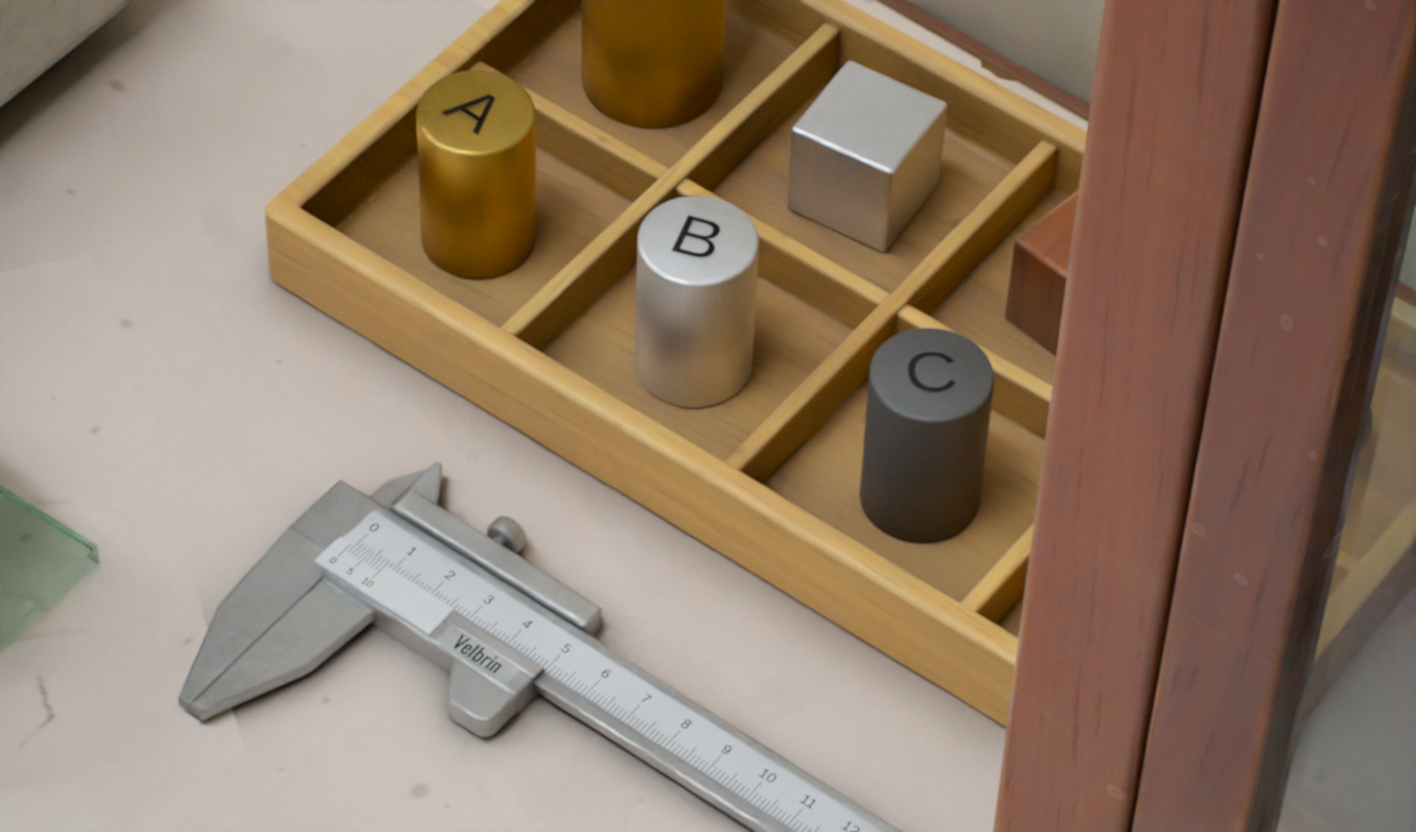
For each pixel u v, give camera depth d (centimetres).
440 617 83.3
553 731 82.5
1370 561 83.0
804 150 89.4
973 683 82.5
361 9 95.6
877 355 83.2
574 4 94.6
